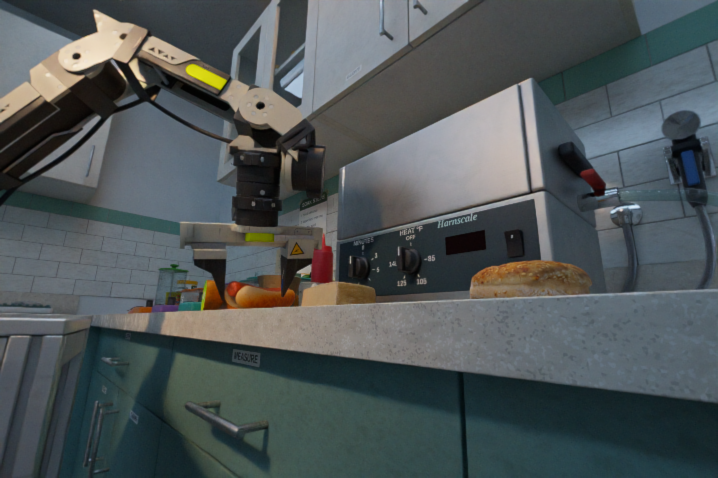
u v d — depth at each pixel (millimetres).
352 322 246
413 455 231
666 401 147
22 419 324
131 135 1981
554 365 149
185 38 1886
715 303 117
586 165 410
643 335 130
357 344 239
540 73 803
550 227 327
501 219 361
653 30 678
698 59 620
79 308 1697
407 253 423
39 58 1492
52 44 1532
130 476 681
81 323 485
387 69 800
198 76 446
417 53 751
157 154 2062
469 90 865
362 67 834
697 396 117
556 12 647
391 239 471
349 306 252
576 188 421
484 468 197
